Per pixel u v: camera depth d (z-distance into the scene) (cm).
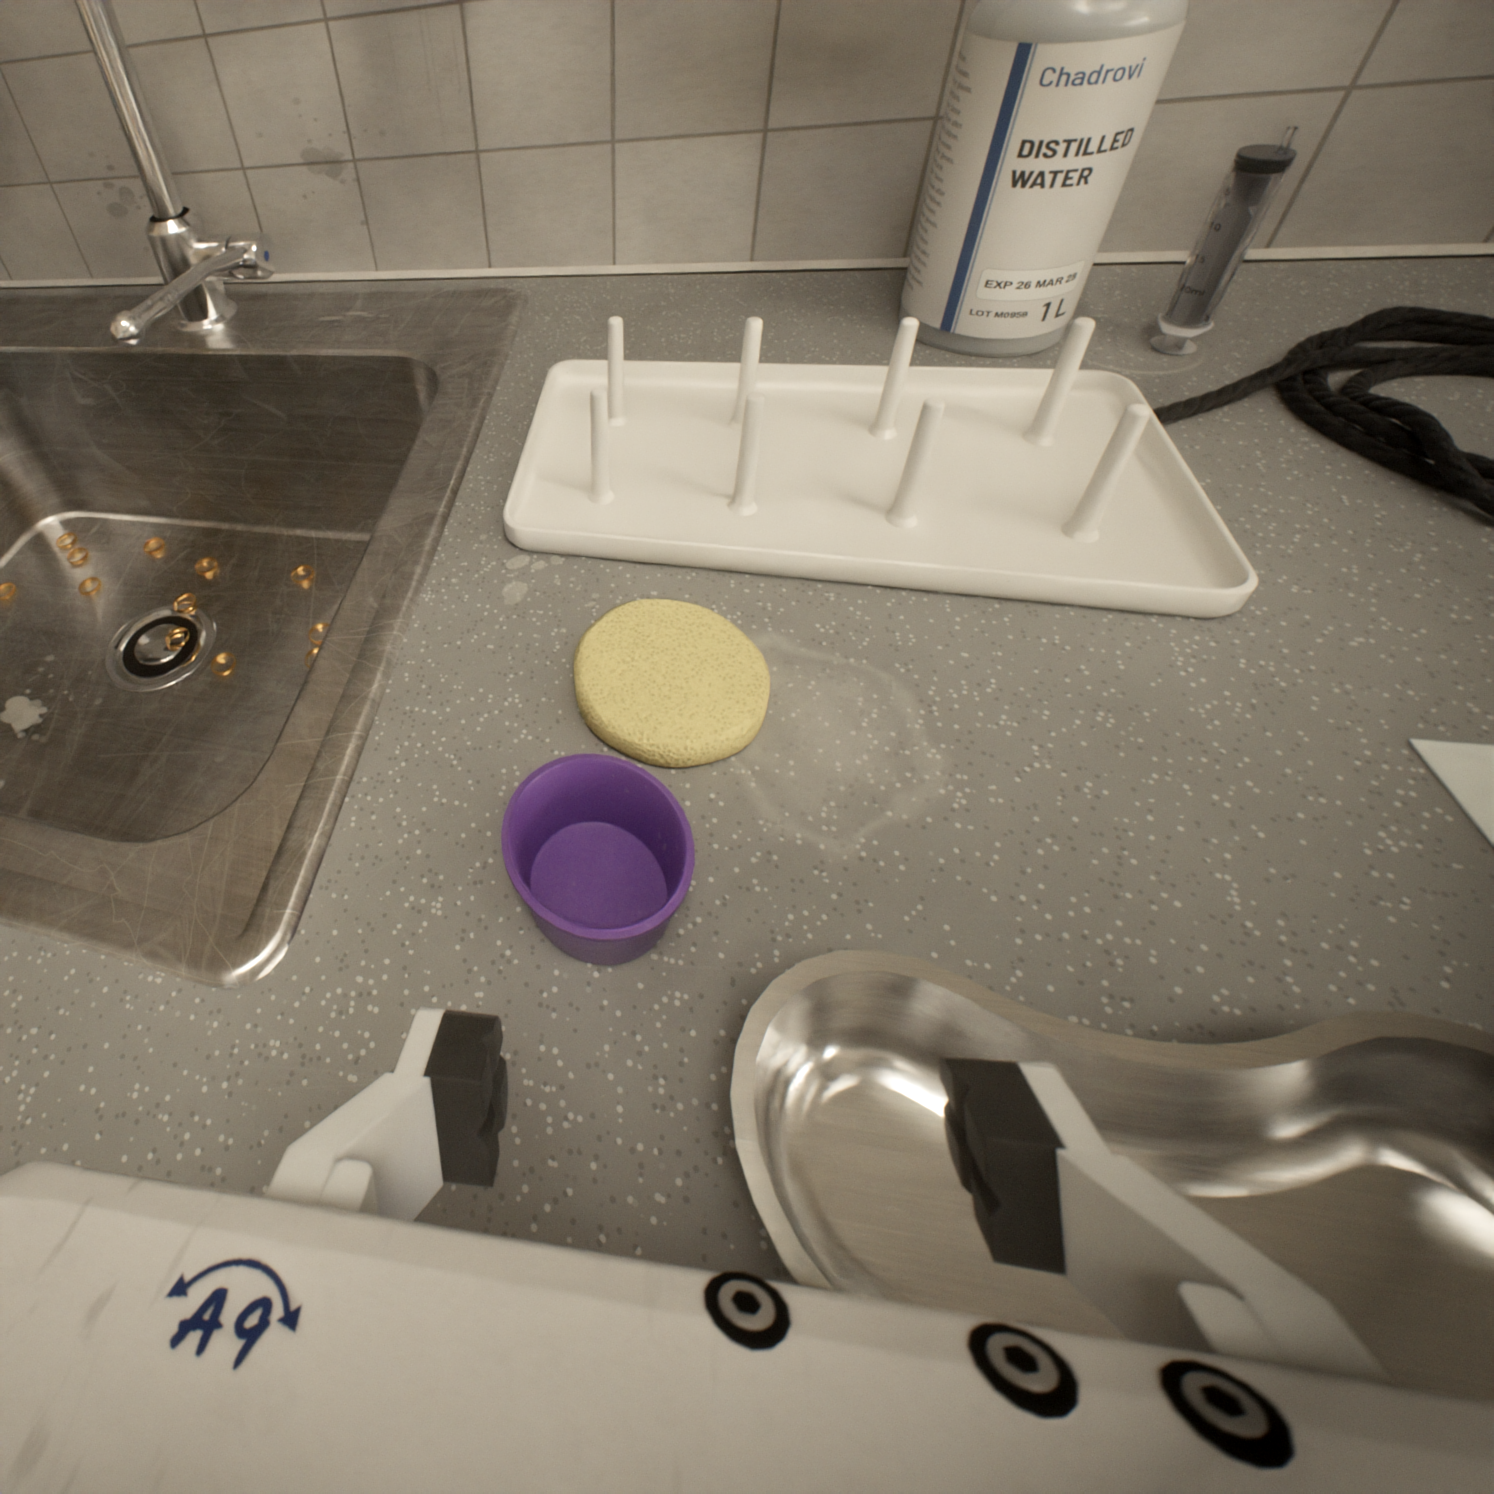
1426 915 23.5
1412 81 43.8
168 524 76.7
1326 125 46.0
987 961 24.3
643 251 61.8
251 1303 8.8
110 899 30.0
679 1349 8.0
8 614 70.4
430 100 59.0
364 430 64.0
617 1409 7.5
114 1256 9.6
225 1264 9.3
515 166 60.4
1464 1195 19.1
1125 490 37.3
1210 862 25.4
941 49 48.7
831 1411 7.3
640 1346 8.0
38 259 79.3
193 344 65.0
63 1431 7.9
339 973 27.0
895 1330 7.9
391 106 60.1
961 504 38.3
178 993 27.3
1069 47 37.3
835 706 31.6
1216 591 30.9
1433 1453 6.6
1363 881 24.4
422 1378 8.0
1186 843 26.0
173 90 64.1
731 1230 20.7
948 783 28.6
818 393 46.7
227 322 66.6
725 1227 20.8
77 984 28.1
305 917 28.6
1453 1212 19.0
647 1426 7.4
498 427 49.8
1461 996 22.0
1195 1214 9.4
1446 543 32.9
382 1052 25.0
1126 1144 20.5
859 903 26.1
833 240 57.4
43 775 56.7
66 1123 24.9
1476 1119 19.2
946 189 44.5
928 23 48.1
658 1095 23.1
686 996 24.9
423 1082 12.7
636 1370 7.8
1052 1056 20.2
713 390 48.5
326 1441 7.6
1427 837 25.0
